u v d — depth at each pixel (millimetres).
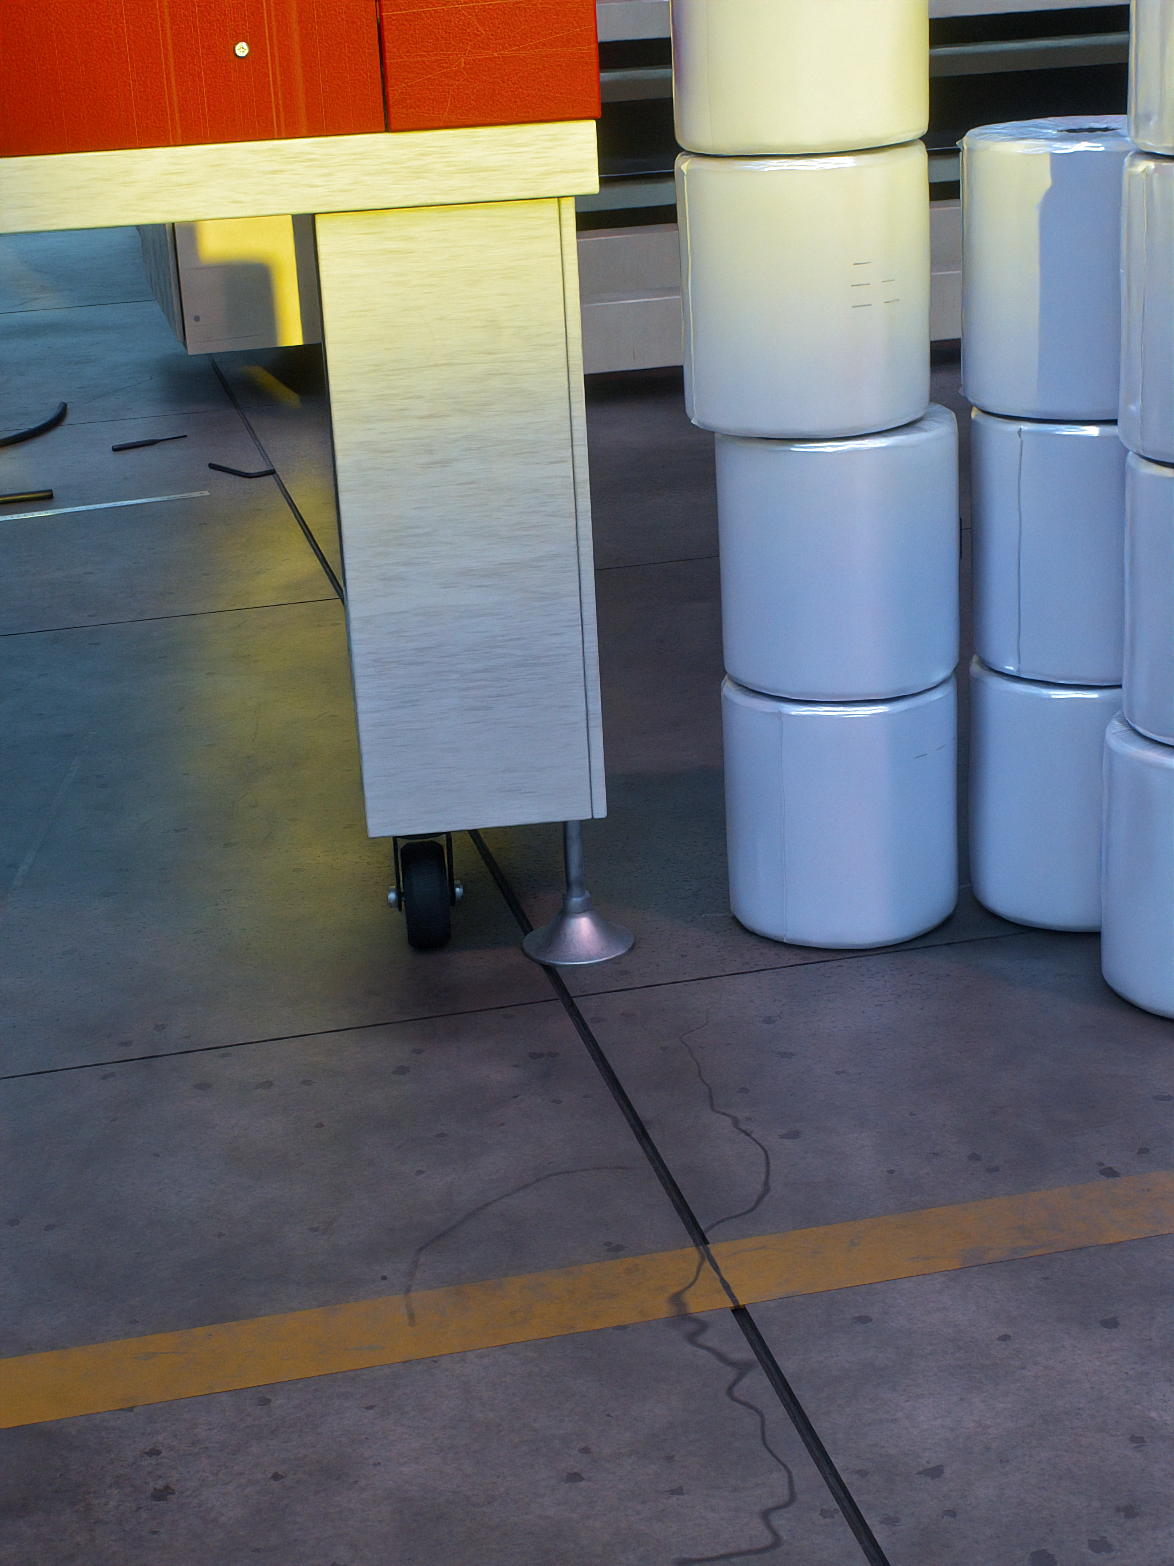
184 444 4258
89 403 4628
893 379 2045
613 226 4852
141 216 1943
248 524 3722
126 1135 1948
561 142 1958
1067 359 2035
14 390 4783
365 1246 1774
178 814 2600
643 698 2872
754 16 1941
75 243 6625
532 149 1958
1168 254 1853
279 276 4449
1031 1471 1492
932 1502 1470
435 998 2149
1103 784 2056
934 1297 1674
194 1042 2095
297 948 2265
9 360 5081
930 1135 1880
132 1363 1650
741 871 2223
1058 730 2141
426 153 1950
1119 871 2036
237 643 3158
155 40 1903
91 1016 2153
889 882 2173
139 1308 1713
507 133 1952
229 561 3530
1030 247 2020
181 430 4365
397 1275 1735
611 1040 2058
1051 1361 1597
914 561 2092
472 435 2034
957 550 2141
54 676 3069
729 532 2131
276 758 2746
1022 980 2123
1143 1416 1537
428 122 1939
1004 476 2105
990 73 4989
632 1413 1568
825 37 1939
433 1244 1771
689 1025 2076
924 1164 1840
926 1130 1888
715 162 2002
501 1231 1783
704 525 3577
